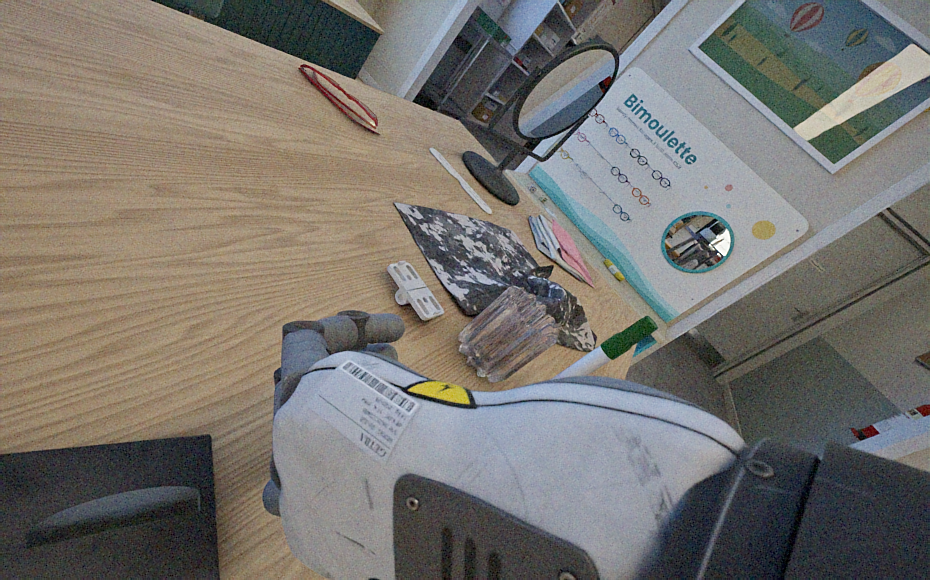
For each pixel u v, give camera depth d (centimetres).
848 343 346.7
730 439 7.0
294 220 33.8
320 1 222.7
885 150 186.6
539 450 7.3
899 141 183.9
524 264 61.8
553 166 260.3
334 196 40.2
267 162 36.7
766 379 388.3
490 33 363.1
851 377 304.9
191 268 24.5
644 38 225.7
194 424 19.1
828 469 5.6
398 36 305.5
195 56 40.6
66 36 30.6
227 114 37.6
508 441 7.7
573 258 77.8
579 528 6.5
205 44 43.5
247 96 42.0
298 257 31.1
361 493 8.8
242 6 200.3
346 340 16.2
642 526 6.3
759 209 210.8
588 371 32.7
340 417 9.1
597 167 247.1
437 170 65.3
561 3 398.3
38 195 21.4
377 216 43.1
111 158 26.0
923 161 181.2
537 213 89.6
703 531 5.7
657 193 233.2
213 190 30.0
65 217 21.6
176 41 40.1
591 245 251.5
